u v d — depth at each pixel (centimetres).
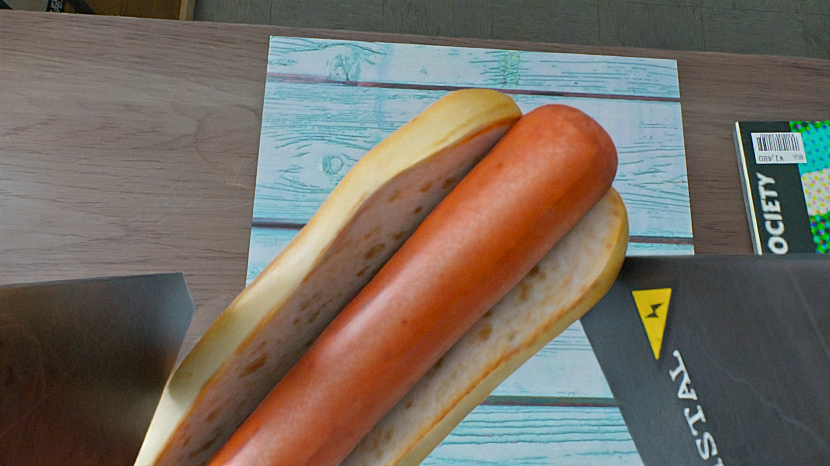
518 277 8.6
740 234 41.5
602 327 10.1
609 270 8.5
